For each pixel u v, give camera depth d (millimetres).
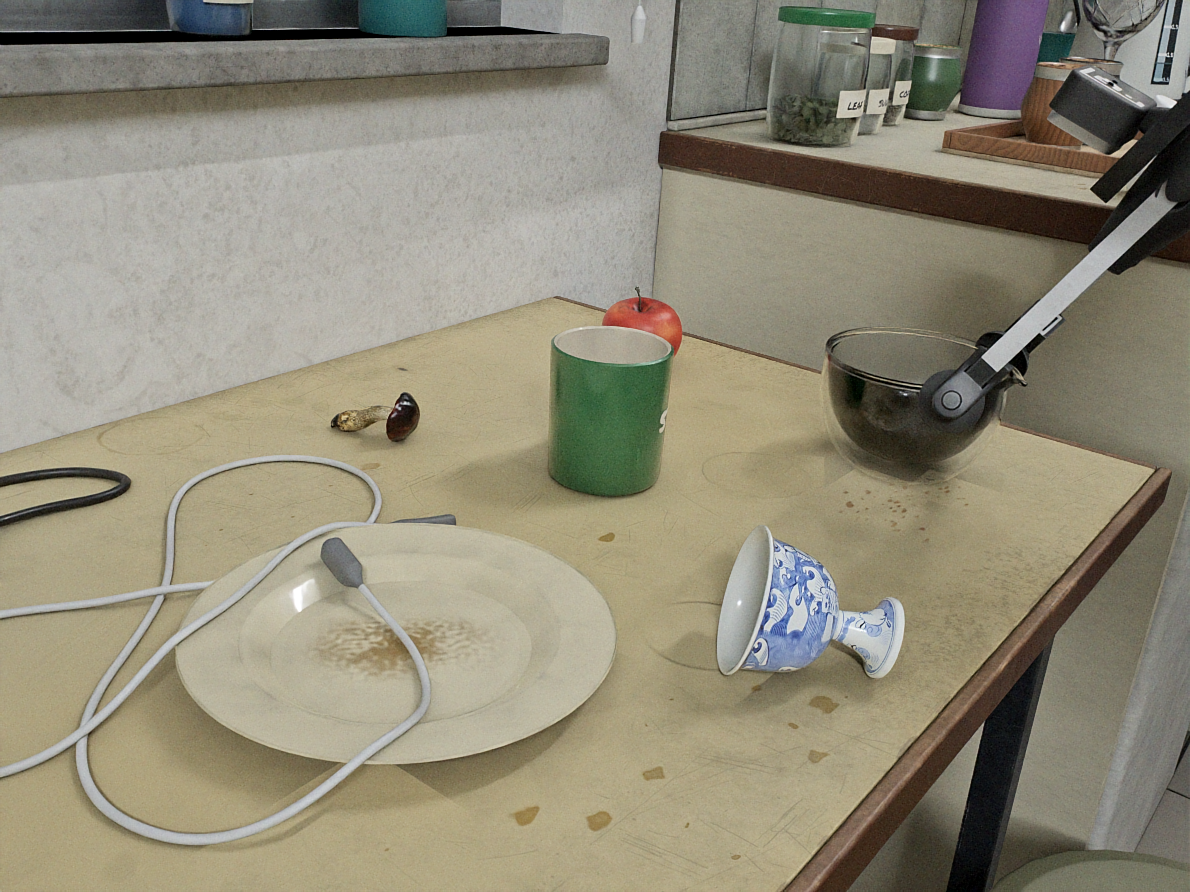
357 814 472
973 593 670
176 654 534
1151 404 1020
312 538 644
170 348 841
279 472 759
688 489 775
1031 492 805
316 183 902
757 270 1225
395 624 584
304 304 927
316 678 547
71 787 477
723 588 657
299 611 598
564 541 697
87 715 513
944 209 1072
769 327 1235
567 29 1080
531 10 1090
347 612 601
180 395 859
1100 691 1121
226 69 773
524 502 741
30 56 673
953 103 1656
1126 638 1091
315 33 909
